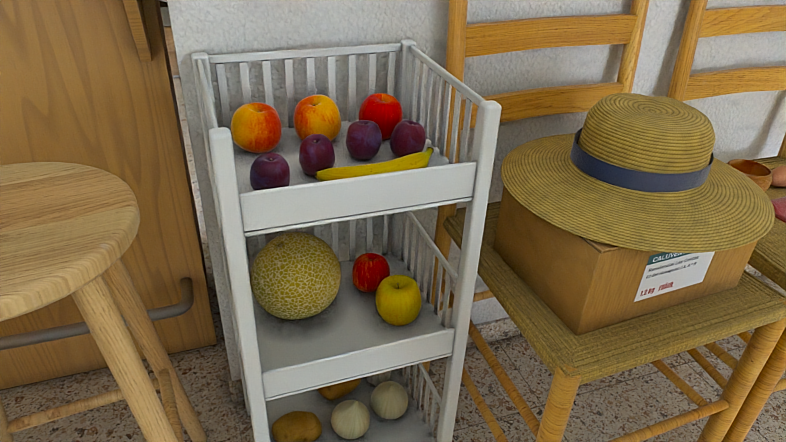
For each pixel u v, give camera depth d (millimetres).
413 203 704
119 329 634
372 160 808
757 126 1319
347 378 834
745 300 864
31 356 1207
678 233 717
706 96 1149
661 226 725
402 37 912
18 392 1221
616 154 764
